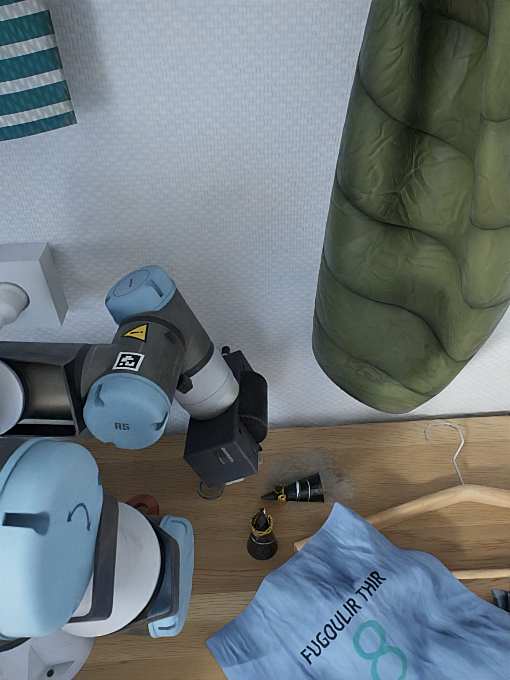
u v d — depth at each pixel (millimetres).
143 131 476
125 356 402
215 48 435
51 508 190
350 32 432
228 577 579
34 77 373
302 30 430
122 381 381
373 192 408
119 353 406
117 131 475
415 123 394
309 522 626
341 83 458
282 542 608
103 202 519
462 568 579
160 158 493
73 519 210
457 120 392
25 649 463
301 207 533
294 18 424
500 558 587
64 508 202
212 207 529
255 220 540
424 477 669
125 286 467
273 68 447
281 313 622
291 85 457
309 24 427
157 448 715
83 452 221
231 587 571
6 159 487
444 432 722
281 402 725
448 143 404
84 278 577
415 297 488
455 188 417
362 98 365
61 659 495
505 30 271
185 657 520
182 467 691
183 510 643
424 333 498
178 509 644
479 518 624
